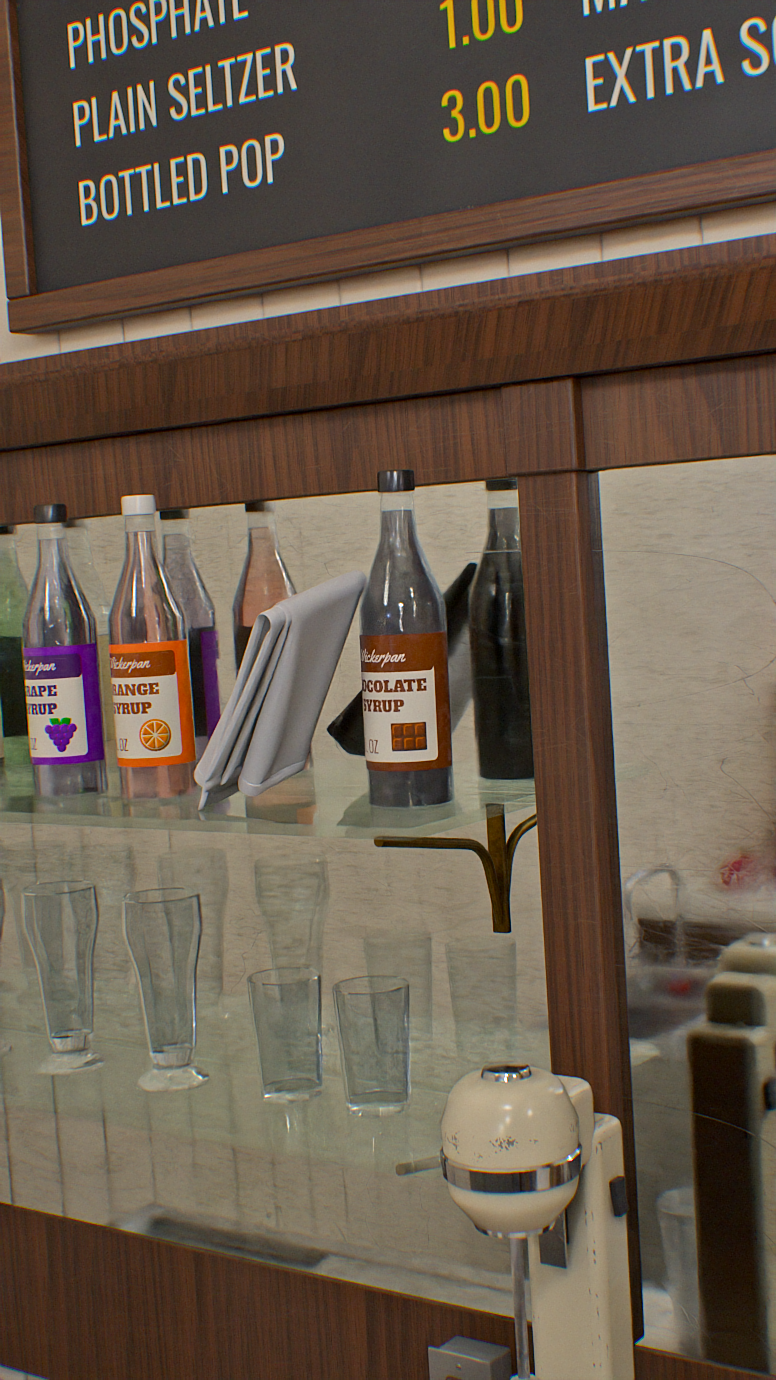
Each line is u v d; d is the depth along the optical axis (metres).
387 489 1.558
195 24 1.742
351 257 1.647
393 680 1.549
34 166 1.886
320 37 1.659
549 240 1.557
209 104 1.742
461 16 1.570
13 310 1.905
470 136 1.577
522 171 1.551
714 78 1.441
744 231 1.465
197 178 1.760
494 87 1.558
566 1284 1.444
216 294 1.745
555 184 1.533
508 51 1.547
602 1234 1.428
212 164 1.747
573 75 1.513
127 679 1.722
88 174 1.843
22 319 1.899
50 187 1.875
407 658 1.545
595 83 1.502
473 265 1.617
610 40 1.490
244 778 1.611
